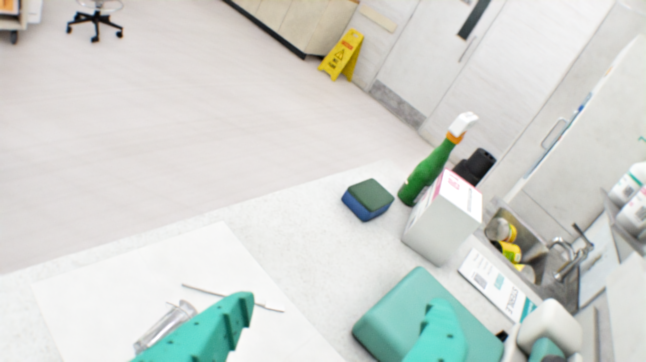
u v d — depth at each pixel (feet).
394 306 1.470
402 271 1.949
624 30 5.330
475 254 2.425
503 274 2.438
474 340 1.516
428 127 13.290
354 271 1.778
